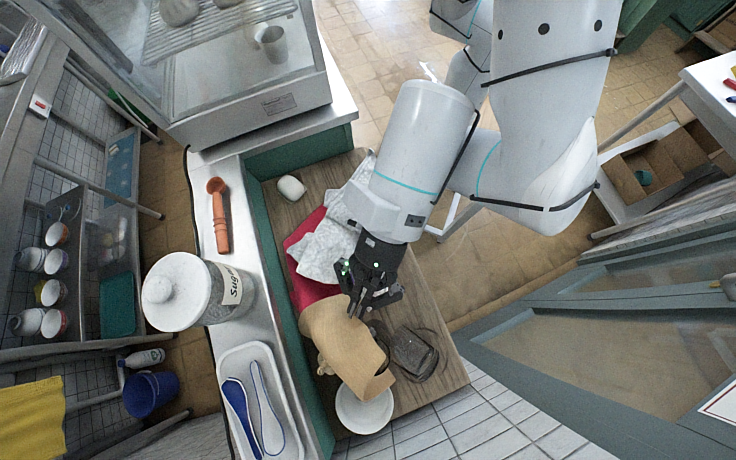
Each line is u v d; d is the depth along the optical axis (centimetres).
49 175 99.8
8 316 68.0
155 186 149.2
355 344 30.4
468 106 24.8
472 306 120.0
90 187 94.6
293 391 35.0
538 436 26.6
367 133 158.7
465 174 29.1
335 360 30.6
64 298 73.4
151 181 150.7
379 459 35.4
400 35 194.9
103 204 121.0
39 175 94.4
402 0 215.1
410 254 56.2
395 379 44.3
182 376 109.4
